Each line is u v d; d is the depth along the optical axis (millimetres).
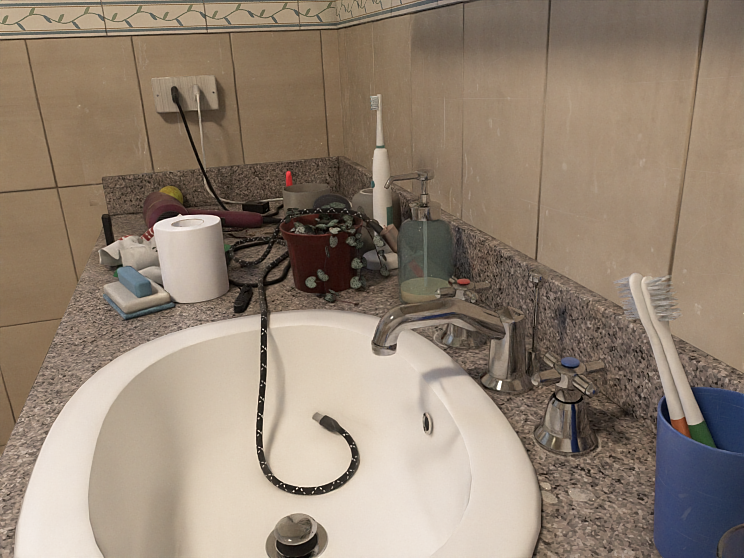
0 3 1205
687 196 475
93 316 821
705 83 445
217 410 734
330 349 745
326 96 1446
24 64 1250
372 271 945
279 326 745
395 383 676
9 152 1292
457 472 530
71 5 1241
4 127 1275
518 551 393
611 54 536
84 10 1250
